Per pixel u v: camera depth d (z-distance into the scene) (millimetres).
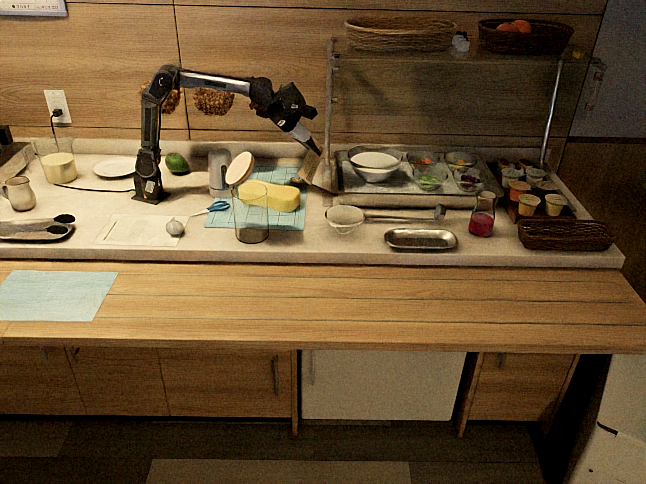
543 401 1882
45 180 1828
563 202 1648
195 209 1684
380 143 2011
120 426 2001
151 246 1504
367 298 1408
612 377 1639
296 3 1742
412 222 1646
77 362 1771
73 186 1796
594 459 1563
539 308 1390
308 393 1915
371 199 1692
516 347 1283
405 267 1531
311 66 1853
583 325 1339
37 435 1961
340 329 1307
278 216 1653
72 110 1939
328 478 1842
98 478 1823
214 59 1840
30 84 1886
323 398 1930
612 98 1918
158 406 1893
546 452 1948
